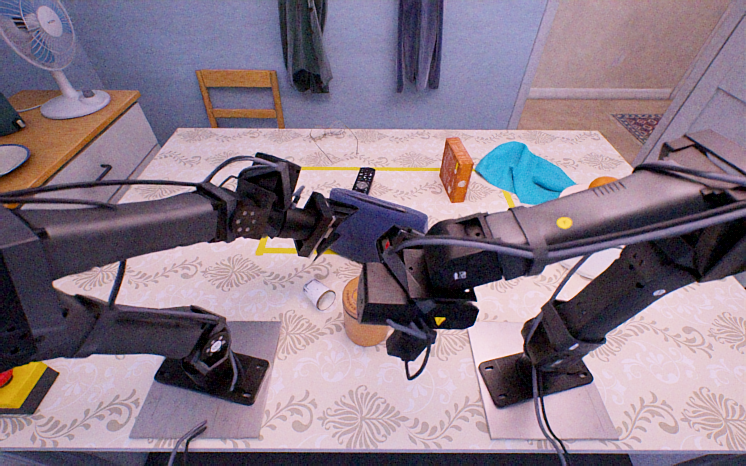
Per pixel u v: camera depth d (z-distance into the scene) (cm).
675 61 313.7
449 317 38.9
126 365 61.6
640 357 63.2
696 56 309.3
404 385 59.4
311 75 159.4
